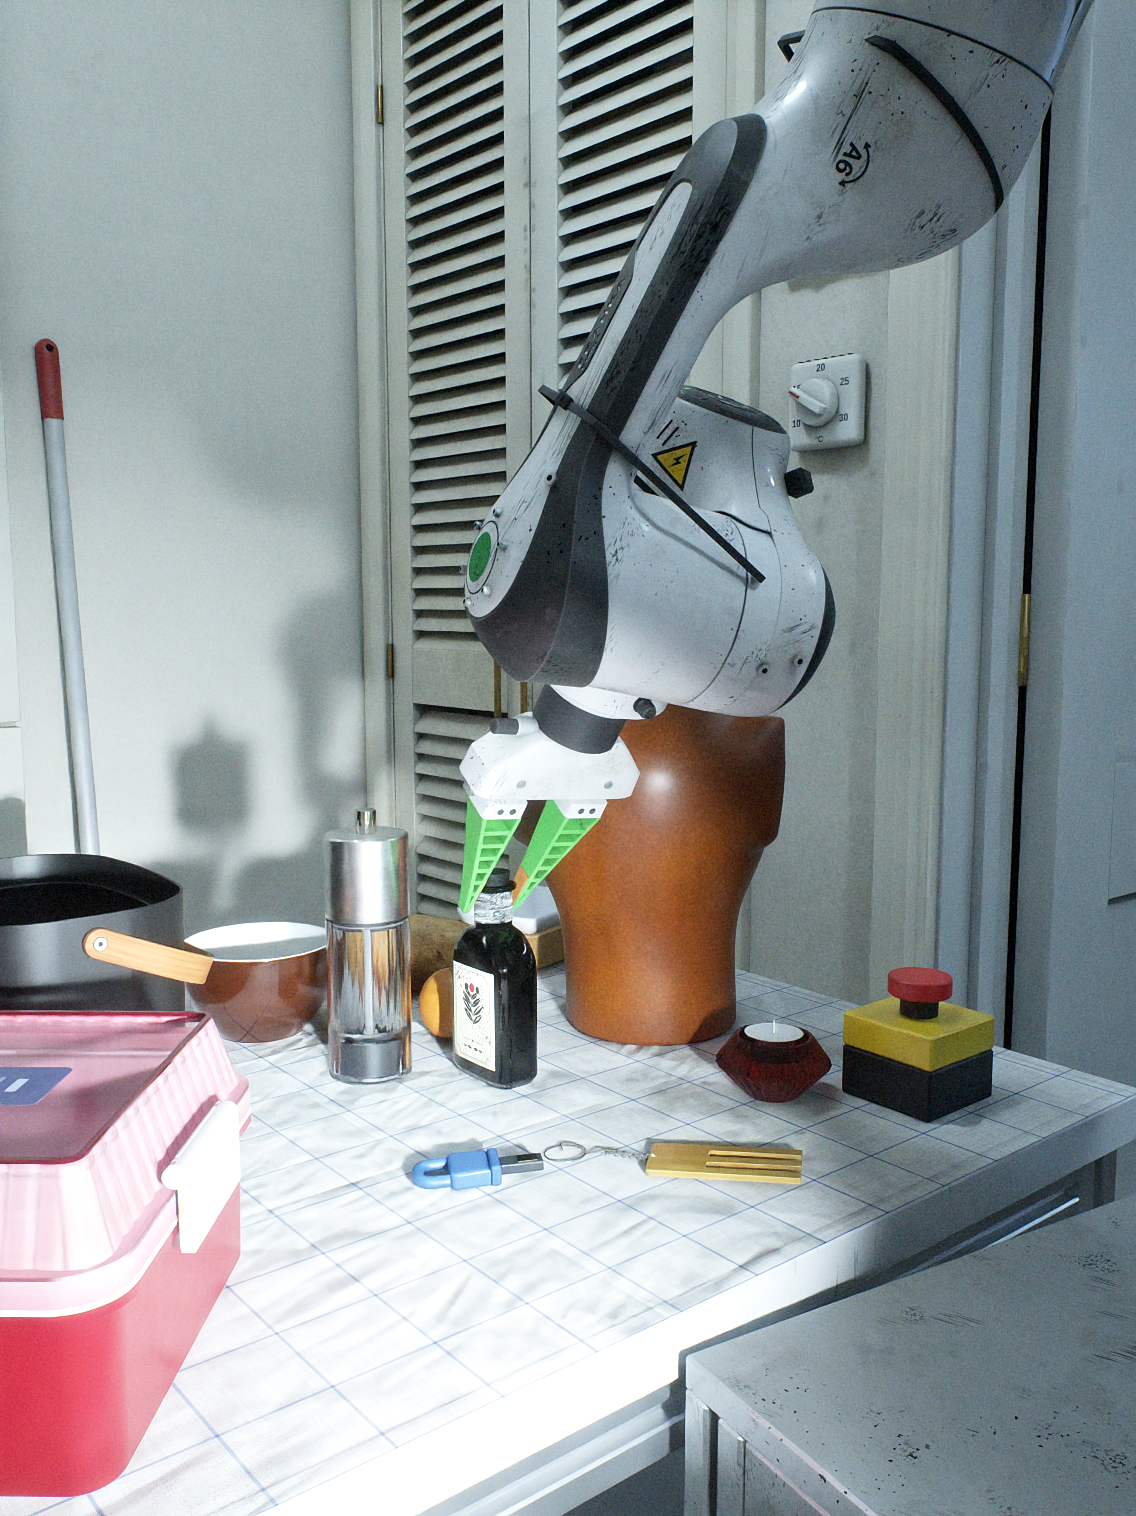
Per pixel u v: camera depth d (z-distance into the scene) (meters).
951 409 1.174
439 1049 0.921
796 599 0.610
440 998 0.922
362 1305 0.587
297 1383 0.529
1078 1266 0.646
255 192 1.790
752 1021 0.981
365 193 1.846
